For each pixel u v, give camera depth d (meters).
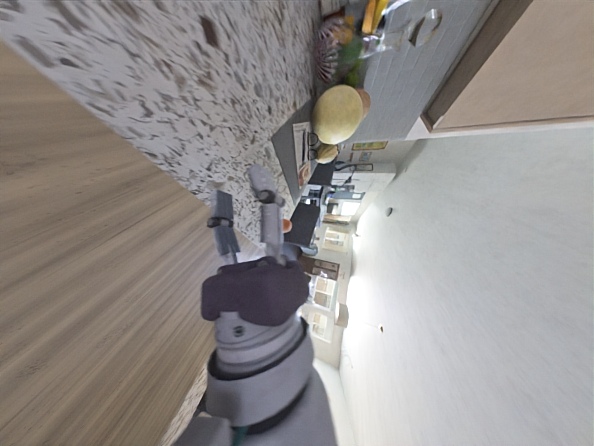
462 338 1.087
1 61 0.058
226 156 0.189
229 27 0.152
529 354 0.753
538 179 0.888
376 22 0.401
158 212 0.122
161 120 0.118
